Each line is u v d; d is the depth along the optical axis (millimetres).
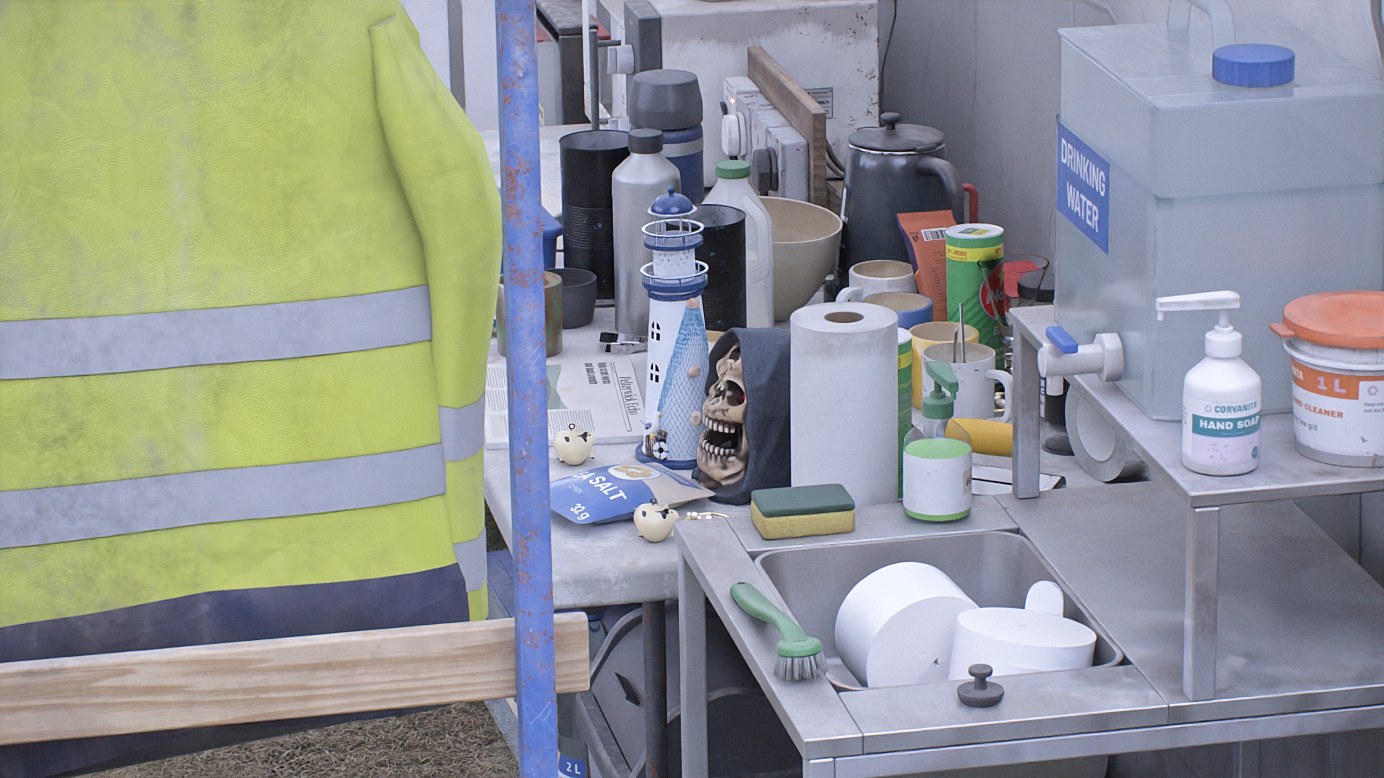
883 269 4840
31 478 3388
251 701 3431
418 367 3441
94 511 3400
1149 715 3596
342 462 3435
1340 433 3587
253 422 3404
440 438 3471
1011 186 5309
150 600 3435
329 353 3403
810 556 4001
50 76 3286
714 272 4623
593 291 4913
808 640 3664
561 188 5000
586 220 4975
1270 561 3938
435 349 3441
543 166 5648
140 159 3317
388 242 3399
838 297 4767
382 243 3397
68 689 3394
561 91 5893
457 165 3366
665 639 4371
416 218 3405
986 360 4459
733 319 4653
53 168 3308
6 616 3427
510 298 3338
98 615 3432
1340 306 3636
